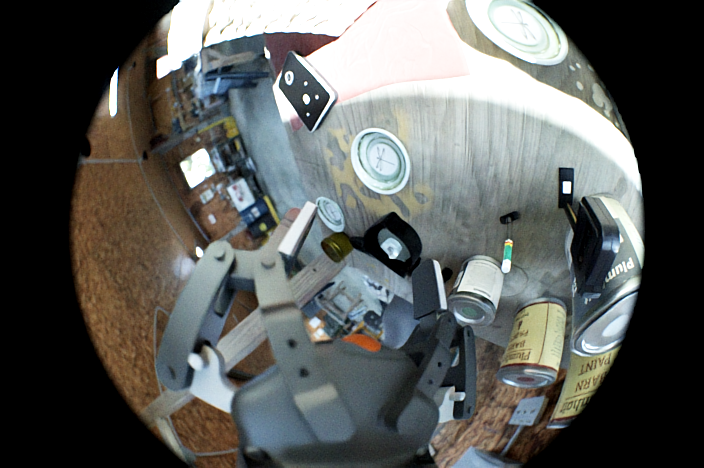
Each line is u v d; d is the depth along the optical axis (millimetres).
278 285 52
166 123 1874
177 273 1490
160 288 917
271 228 5697
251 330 375
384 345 495
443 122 144
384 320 520
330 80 189
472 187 166
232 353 312
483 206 167
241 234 5206
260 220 5093
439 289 88
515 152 106
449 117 136
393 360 51
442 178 188
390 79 143
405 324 458
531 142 86
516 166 112
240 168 4390
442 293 87
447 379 60
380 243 333
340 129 247
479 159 141
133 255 616
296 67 179
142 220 971
